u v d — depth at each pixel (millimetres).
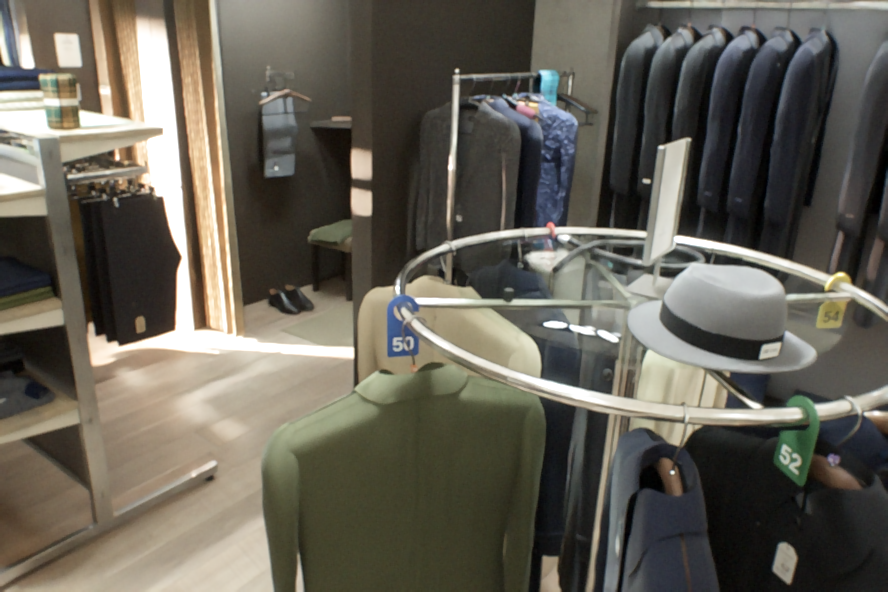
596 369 1662
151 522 2635
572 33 3732
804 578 1024
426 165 3180
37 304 2186
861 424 1158
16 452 3026
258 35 4297
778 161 2732
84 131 2180
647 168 3061
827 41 2682
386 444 1219
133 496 2776
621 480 1103
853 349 3279
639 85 3010
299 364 3924
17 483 2827
